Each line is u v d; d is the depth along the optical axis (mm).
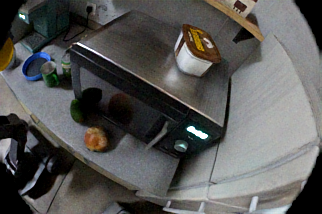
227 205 405
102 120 599
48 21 581
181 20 665
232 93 627
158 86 403
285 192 200
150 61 444
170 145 533
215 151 512
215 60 403
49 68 562
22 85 511
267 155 267
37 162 900
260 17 484
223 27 609
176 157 591
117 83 399
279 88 328
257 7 457
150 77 410
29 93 513
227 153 435
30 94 514
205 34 483
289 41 474
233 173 349
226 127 533
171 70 454
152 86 399
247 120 425
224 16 566
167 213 1216
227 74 563
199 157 601
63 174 1086
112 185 1218
